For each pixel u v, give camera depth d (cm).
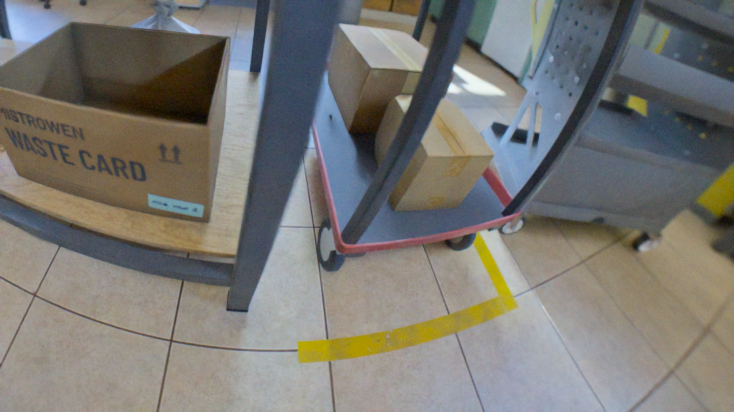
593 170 31.9
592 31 34.7
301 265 49.7
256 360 30.1
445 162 38.1
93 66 62.9
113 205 40.1
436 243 51.3
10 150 37.1
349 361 28.8
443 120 46.7
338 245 37.0
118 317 34.2
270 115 19.2
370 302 40.0
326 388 24.5
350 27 83.6
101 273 41.9
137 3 220.3
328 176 53.1
